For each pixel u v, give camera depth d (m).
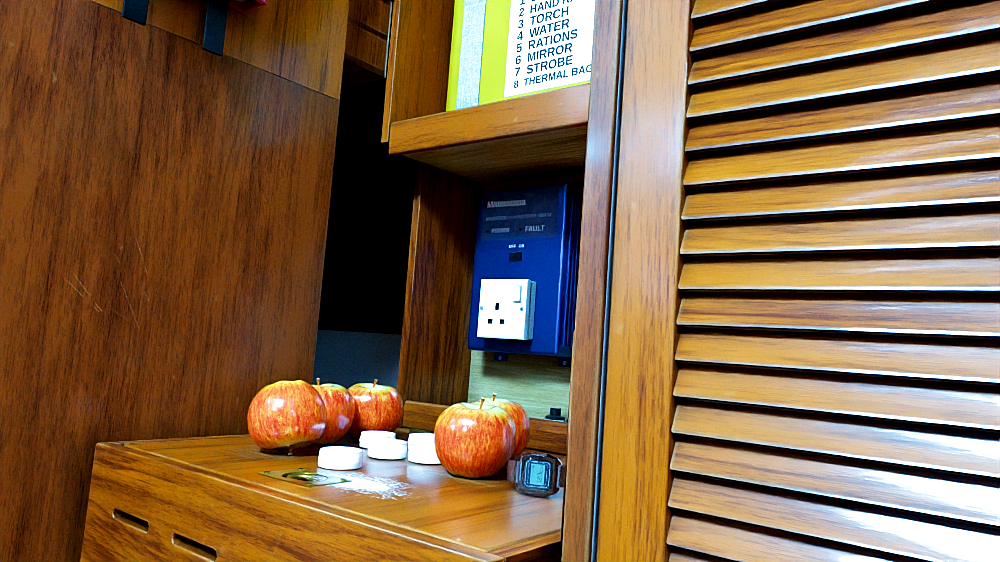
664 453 0.417
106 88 0.778
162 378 0.823
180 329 0.840
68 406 0.746
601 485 0.439
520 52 0.956
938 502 0.336
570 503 0.444
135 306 0.800
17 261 0.711
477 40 1.006
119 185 0.787
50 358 0.733
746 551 0.386
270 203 0.936
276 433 0.717
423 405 1.032
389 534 0.471
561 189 1.035
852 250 0.372
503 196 1.100
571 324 1.031
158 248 0.820
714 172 0.424
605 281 0.451
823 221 0.387
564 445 0.880
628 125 0.459
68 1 0.749
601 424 0.447
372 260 1.491
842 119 0.384
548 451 0.895
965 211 0.349
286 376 0.953
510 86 0.960
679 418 0.419
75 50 0.754
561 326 1.013
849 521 0.359
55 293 0.737
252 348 0.914
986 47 0.351
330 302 1.557
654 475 0.419
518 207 1.079
